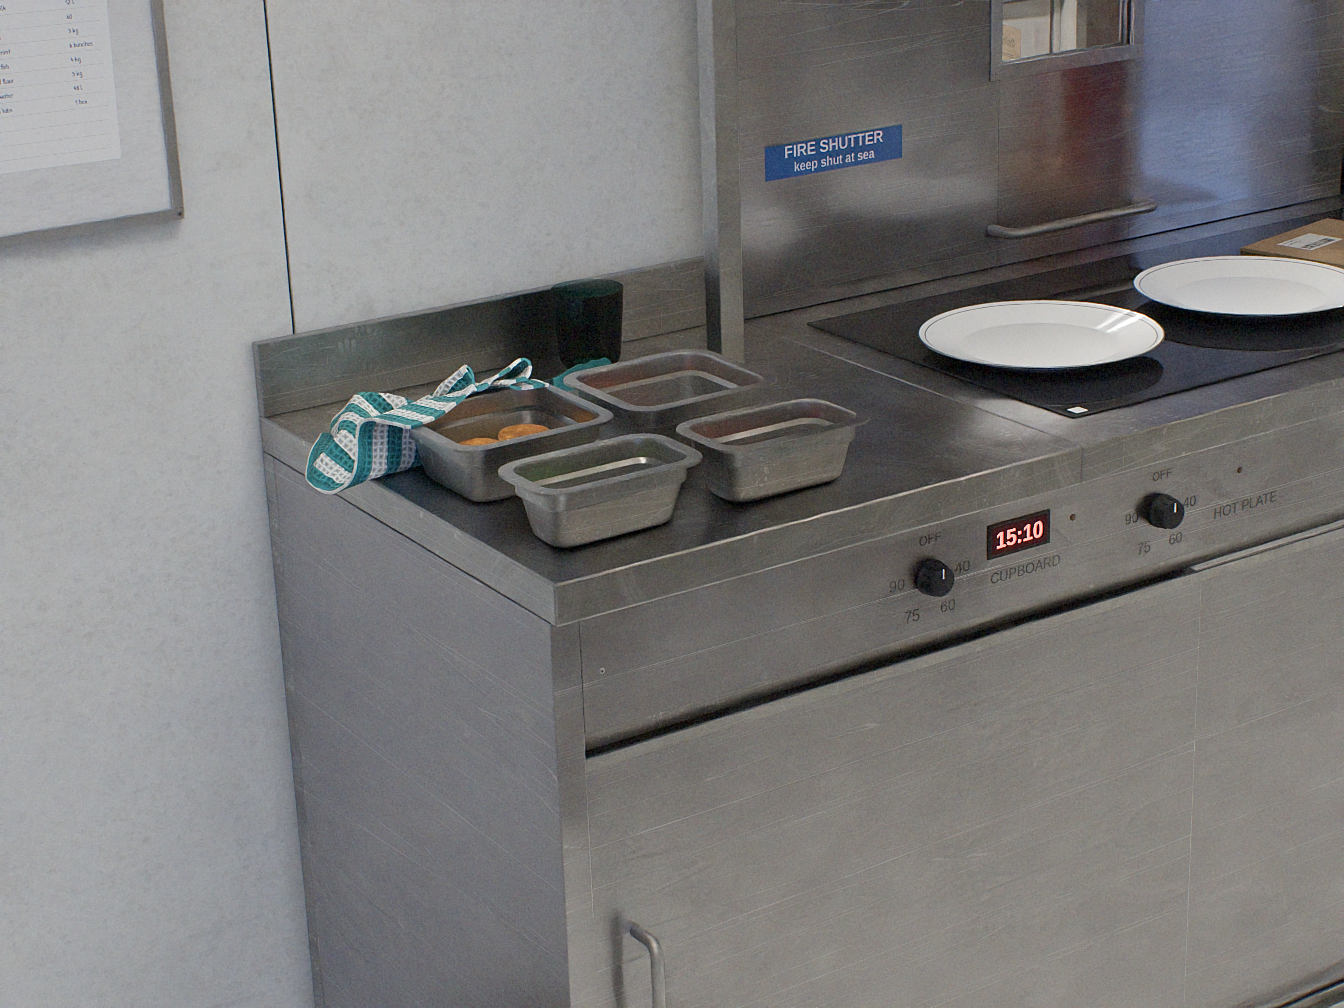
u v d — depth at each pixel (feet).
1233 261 9.818
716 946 7.728
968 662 8.003
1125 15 10.221
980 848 8.263
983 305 9.288
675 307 9.345
